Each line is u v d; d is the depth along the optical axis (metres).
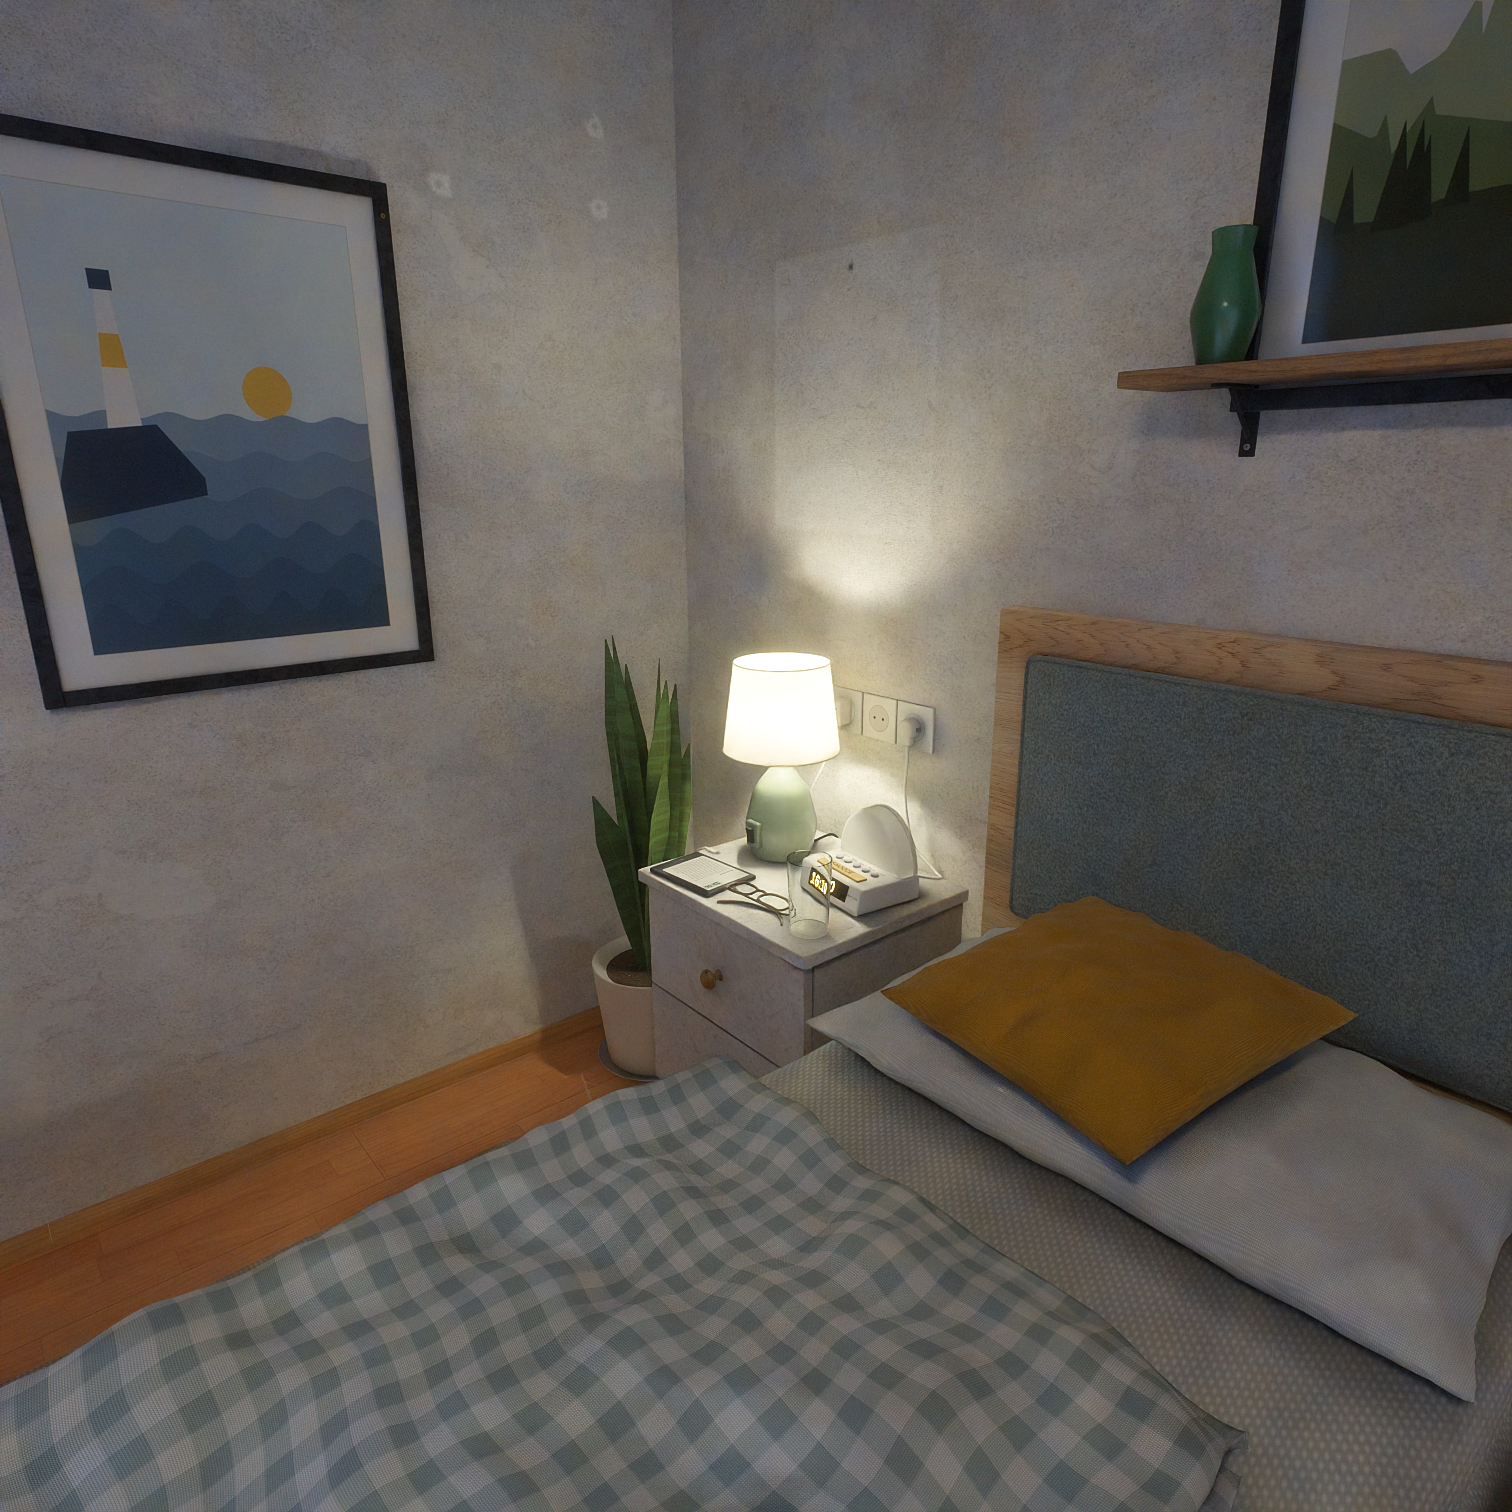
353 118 1.628
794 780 1.779
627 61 1.904
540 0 1.779
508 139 1.792
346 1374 0.752
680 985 1.757
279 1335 0.791
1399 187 1.088
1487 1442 0.821
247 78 1.527
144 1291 1.587
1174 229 1.289
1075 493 1.462
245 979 1.799
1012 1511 0.658
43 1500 0.680
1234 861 1.283
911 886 1.621
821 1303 0.816
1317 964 1.223
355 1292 0.824
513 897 2.120
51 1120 1.648
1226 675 1.277
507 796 2.061
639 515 2.125
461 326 1.805
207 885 1.725
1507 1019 1.079
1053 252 1.422
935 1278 0.843
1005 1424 0.709
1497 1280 0.968
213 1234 1.701
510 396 1.890
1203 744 1.286
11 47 1.355
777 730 1.680
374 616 1.797
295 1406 0.730
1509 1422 0.846
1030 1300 0.832
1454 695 1.091
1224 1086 0.983
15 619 1.480
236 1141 1.850
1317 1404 0.842
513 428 1.906
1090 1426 0.706
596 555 2.078
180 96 1.480
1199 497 1.325
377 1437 0.693
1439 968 1.120
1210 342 1.189
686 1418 0.721
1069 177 1.384
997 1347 0.773
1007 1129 1.105
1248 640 1.249
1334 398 1.163
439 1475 0.672
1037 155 1.415
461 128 1.737
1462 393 1.071
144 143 1.446
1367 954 1.175
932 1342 0.770
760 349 1.919
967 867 1.753
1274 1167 0.959
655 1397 0.737
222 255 1.539
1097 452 1.424
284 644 1.710
